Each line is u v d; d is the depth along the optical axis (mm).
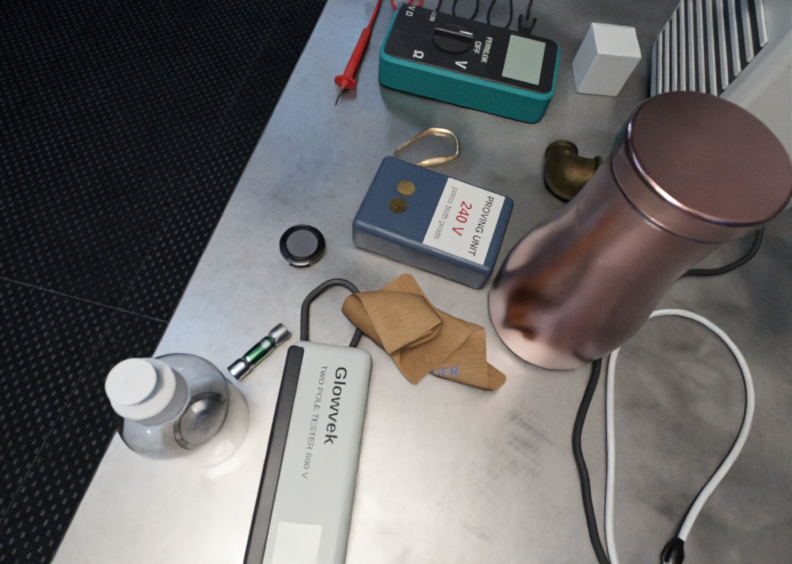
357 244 411
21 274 1195
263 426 349
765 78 328
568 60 541
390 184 403
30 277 1194
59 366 1110
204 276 394
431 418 361
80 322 1157
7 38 1517
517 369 383
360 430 323
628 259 251
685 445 369
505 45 486
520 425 365
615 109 515
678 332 409
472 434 359
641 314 299
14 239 1233
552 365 366
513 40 489
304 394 326
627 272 259
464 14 559
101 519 316
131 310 1180
